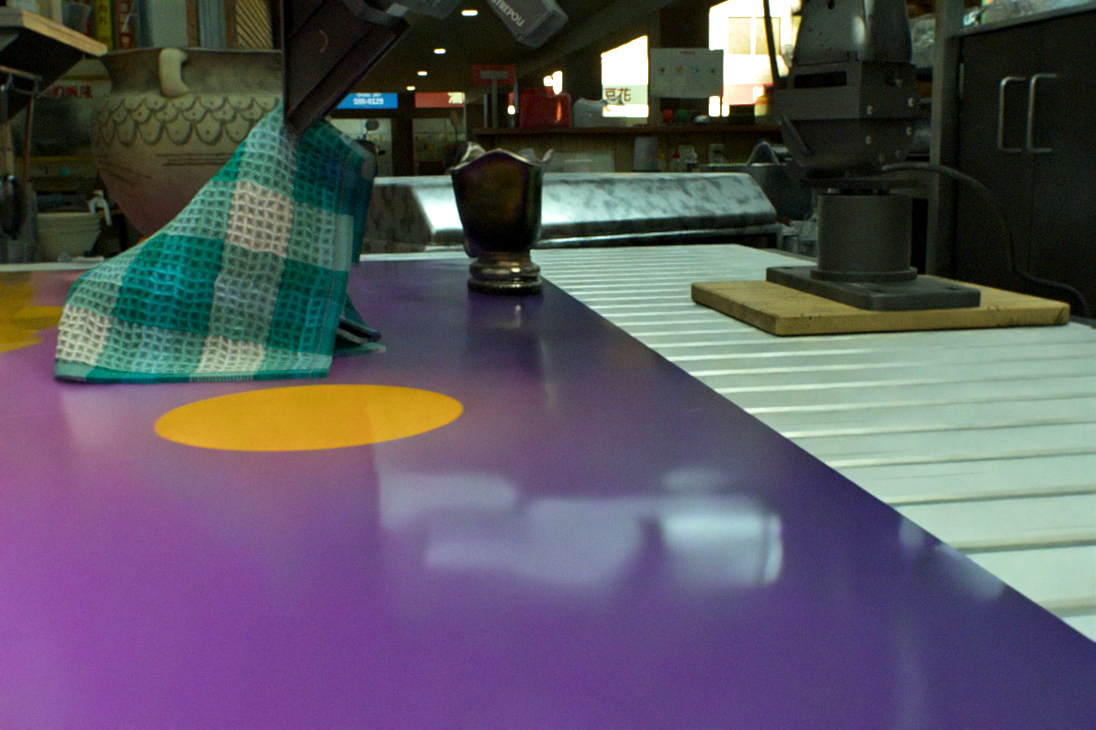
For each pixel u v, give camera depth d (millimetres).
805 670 247
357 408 512
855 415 488
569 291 949
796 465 408
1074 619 274
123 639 268
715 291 818
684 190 2079
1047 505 361
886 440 446
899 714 227
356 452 436
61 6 2350
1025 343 666
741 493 376
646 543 329
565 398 527
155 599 293
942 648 257
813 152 763
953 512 356
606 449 434
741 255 1256
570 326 748
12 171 2564
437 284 1007
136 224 1070
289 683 244
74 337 597
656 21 13374
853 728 222
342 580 304
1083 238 1714
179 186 1013
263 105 1022
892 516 350
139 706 235
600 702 234
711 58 6155
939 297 707
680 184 2085
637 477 396
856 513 353
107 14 7147
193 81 1014
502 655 257
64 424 490
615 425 473
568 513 357
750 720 225
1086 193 1702
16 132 7197
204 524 352
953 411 493
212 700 237
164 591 298
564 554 321
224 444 451
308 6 590
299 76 598
